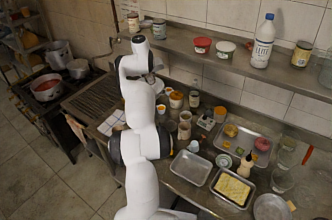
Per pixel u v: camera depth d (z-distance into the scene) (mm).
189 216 1027
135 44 891
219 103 1464
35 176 1928
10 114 2653
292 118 1216
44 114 1605
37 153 2159
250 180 1047
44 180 1900
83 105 1770
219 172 1055
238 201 922
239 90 1333
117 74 825
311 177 1037
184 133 1232
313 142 1189
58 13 2129
